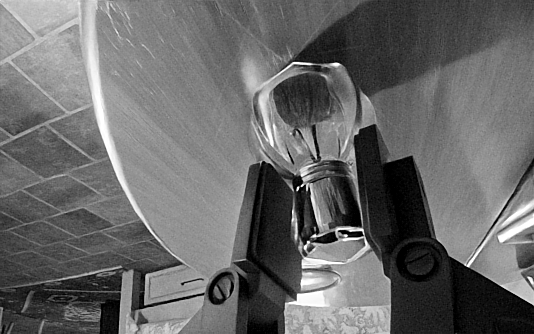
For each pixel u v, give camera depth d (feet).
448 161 0.698
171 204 0.709
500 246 1.350
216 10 0.364
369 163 0.304
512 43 0.444
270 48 0.413
